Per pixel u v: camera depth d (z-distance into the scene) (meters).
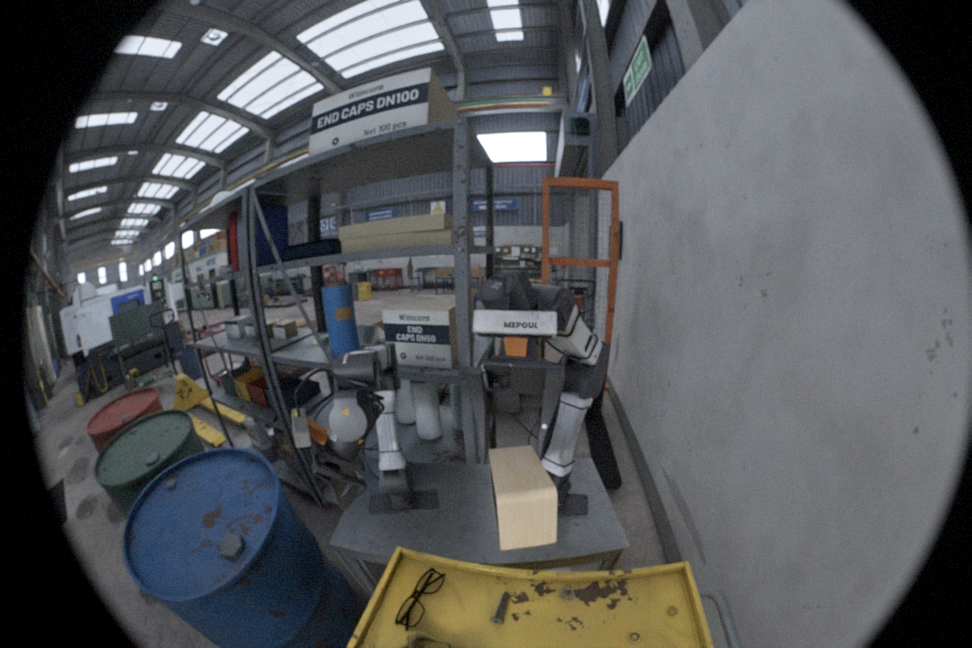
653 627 0.265
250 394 1.289
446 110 0.841
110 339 1.623
